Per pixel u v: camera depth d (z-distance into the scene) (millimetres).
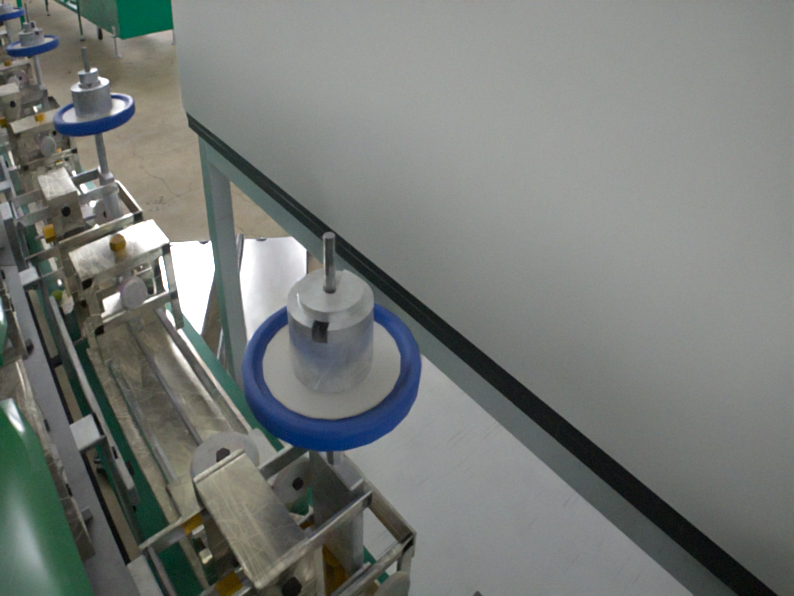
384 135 409
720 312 241
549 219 311
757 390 234
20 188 784
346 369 232
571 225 299
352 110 432
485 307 376
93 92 481
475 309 385
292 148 528
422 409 1075
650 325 276
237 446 390
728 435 253
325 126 470
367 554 388
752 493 249
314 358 228
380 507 309
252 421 477
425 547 846
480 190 348
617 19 241
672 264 256
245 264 1831
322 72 450
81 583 100
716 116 217
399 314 492
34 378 341
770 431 233
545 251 320
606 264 288
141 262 460
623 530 349
